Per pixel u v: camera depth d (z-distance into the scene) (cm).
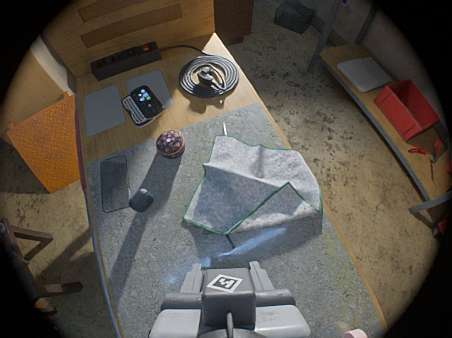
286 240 41.9
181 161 49.5
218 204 44.5
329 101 161.4
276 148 49.9
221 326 10.9
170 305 13.1
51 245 121.4
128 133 53.3
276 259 40.5
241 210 44.0
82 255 119.3
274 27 202.0
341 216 125.6
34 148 119.3
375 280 109.6
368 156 141.5
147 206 43.7
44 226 126.4
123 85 60.3
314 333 34.8
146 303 37.7
